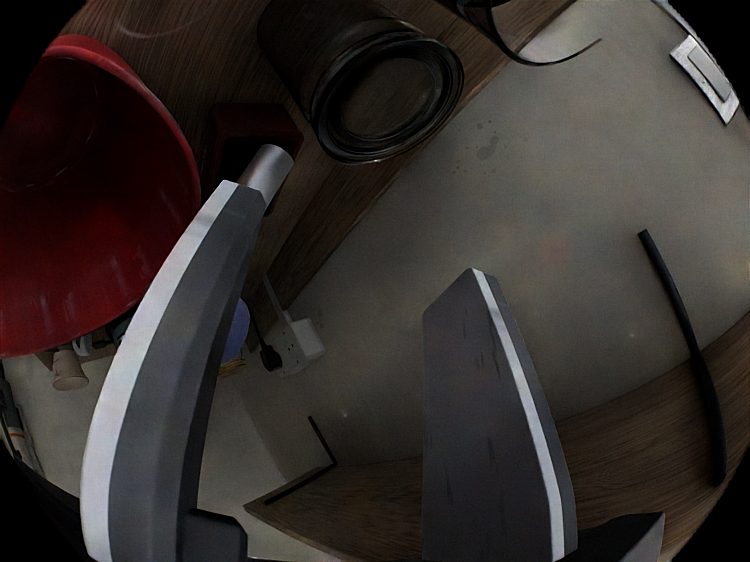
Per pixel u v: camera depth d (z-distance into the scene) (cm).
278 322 65.4
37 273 16.5
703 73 9.2
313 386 60.6
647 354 21.2
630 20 13.6
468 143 30.7
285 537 76.2
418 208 36.7
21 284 14.5
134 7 9.9
